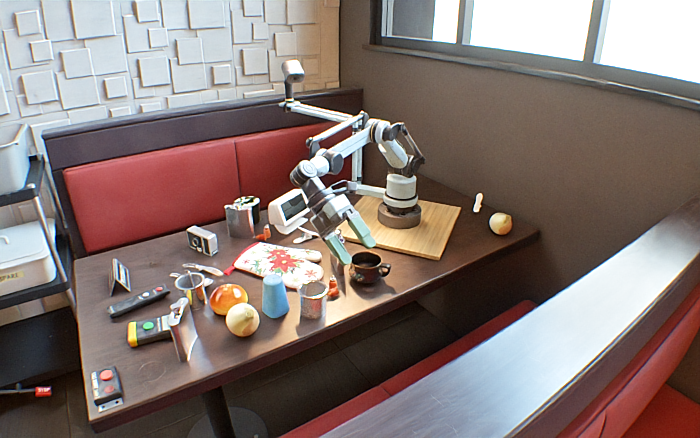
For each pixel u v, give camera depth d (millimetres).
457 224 1512
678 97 983
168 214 1791
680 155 1029
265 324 1015
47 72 1511
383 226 1453
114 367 835
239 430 1499
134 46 1689
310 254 1271
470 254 1327
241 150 1885
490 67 1467
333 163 979
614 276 652
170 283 1152
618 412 630
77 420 1470
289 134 2001
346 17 2154
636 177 1149
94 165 1546
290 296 1119
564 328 542
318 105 2065
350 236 1386
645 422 1036
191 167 1773
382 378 1773
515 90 1429
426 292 1203
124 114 1765
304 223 1499
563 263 1435
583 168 1288
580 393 514
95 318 999
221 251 1316
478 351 507
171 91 1866
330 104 2103
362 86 2191
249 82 2065
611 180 1218
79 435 1410
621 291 615
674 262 688
